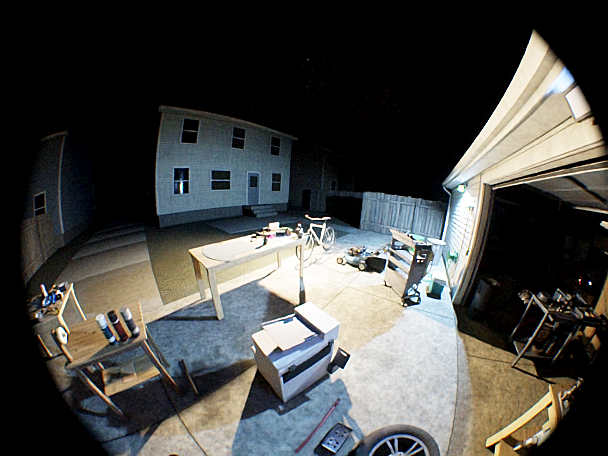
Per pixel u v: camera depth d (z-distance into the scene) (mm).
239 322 1927
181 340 1405
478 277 2258
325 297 2678
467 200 2776
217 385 1052
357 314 2297
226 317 1966
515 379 710
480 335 1599
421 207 6387
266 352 1007
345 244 5554
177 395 793
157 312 1669
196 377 1053
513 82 261
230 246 2296
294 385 1055
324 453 619
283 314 2201
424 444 491
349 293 2825
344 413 967
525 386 530
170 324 1566
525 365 783
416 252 2285
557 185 704
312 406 1029
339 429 818
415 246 2257
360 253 3882
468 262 2212
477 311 1895
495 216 3949
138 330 616
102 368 391
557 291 870
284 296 2614
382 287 3048
